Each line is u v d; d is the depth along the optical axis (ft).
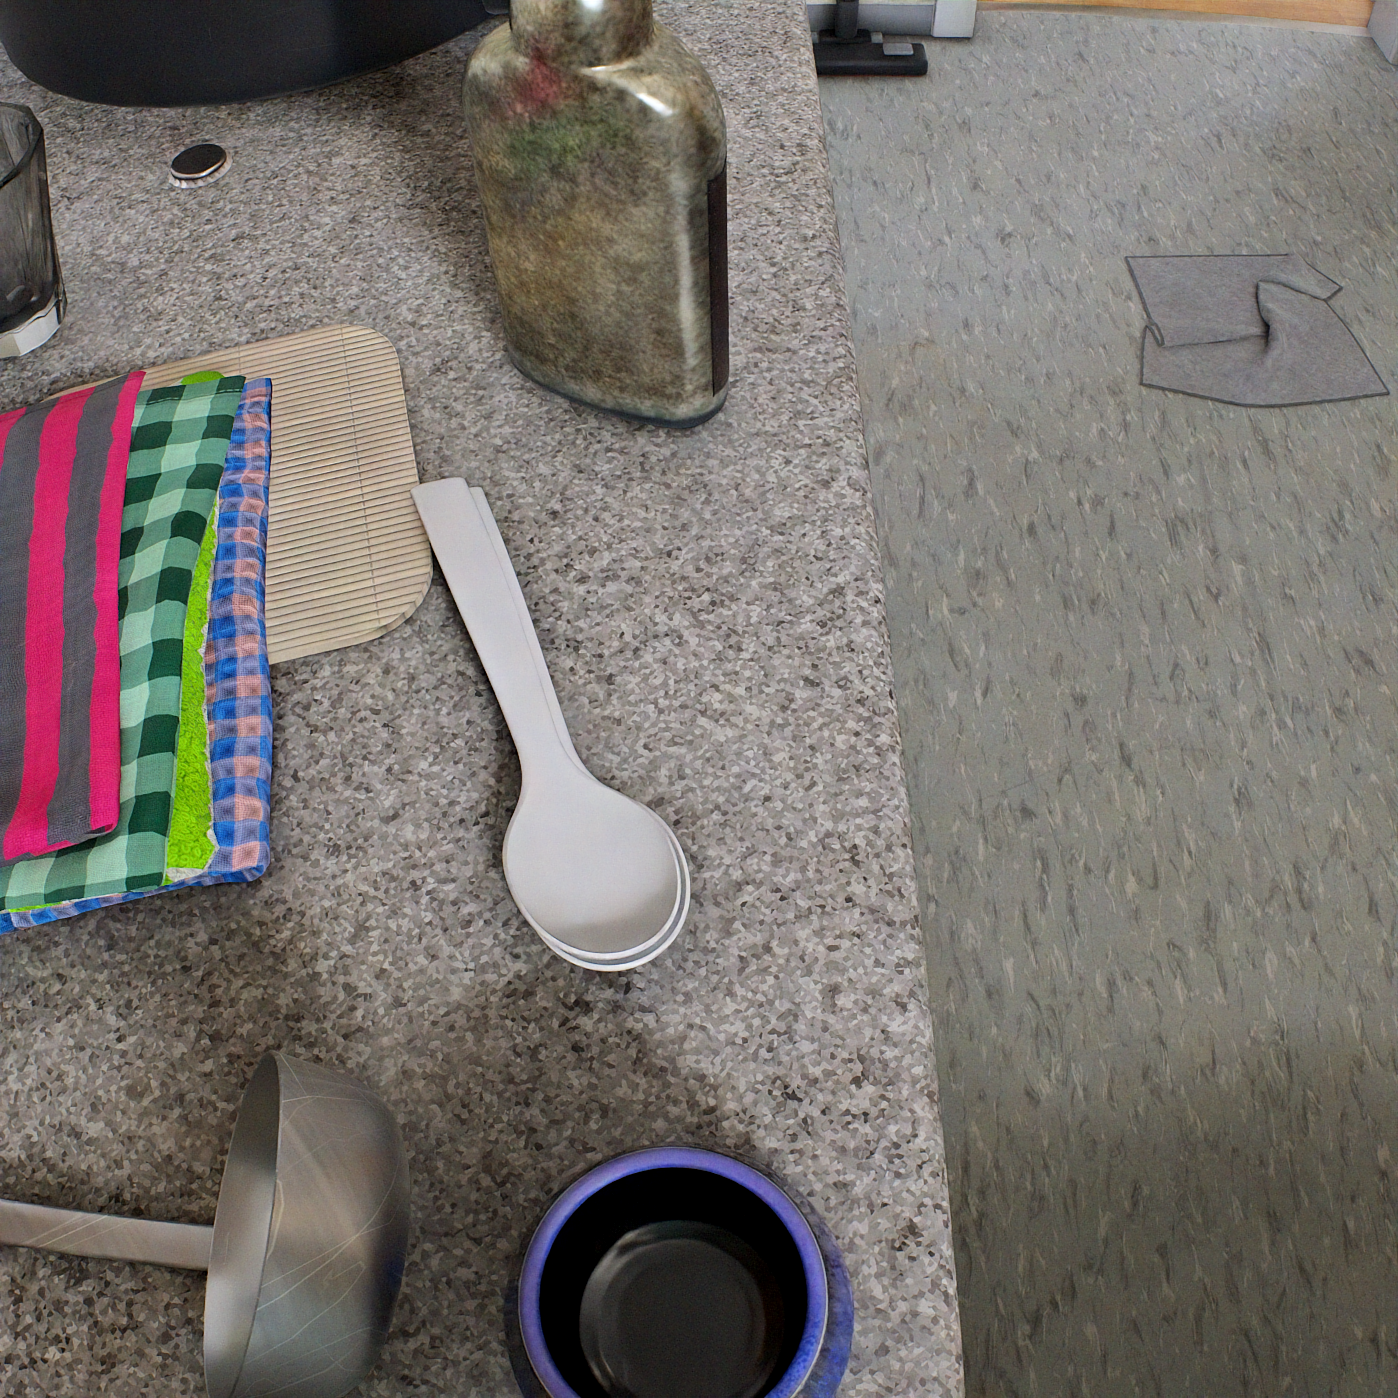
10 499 1.327
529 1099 1.120
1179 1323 3.564
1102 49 7.155
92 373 1.620
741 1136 1.102
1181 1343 3.532
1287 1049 4.013
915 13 7.076
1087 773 4.574
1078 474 5.329
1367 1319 3.535
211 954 1.191
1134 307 5.896
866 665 1.363
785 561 1.437
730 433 1.540
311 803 1.278
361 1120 0.905
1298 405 5.563
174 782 1.145
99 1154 1.084
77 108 1.982
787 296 1.672
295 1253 0.813
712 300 1.372
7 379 1.621
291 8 1.761
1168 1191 3.782
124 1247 1.007
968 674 4.801
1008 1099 3.953
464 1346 1.005
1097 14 7.379
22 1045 1.137
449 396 1.579
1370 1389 3.419
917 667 4.819
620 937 1.154
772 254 1.719
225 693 1.289
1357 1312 3.548
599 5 1.104
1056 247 6.127
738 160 1.836
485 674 1.360
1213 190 6.413
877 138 6.609
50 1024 1.149
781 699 1.341
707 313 1.382
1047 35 7.226
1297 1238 3.683
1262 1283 3.615
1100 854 4.403
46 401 1.463
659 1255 1.030
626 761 1.303
